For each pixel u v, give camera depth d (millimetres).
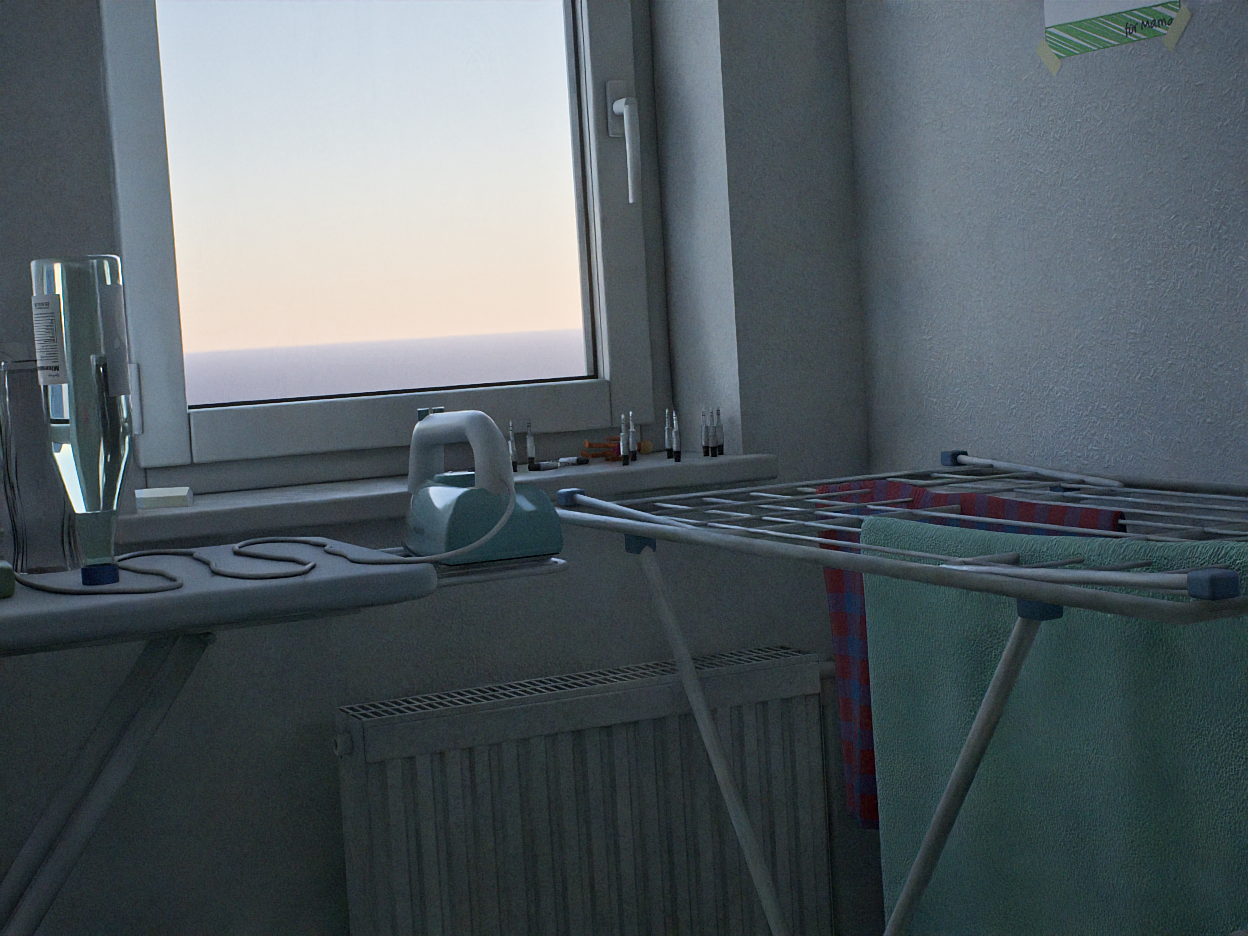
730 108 2473
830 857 2469
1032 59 2211
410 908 2192
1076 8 2135
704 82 2506
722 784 1807
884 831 1760
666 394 2648
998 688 1450
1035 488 2060
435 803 2204
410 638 2326
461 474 1987
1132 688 1438
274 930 2272
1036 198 2225
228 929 2250
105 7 2301
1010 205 2268
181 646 1855
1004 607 1581
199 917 2235
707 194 2524
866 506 1972
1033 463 2271
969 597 1612
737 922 2366
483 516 1885
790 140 2510
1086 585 1483
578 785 2276
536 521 1907
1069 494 1966
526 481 2337
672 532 1830
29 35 2119
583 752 2275
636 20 2607
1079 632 1497
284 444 2411
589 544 2417
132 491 2184
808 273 2529
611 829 2296
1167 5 2011
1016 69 2238
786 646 2539
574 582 2411
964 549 1615
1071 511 1779
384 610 2311
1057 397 2223
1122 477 2068
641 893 2316
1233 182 1952
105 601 1704
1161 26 2021
